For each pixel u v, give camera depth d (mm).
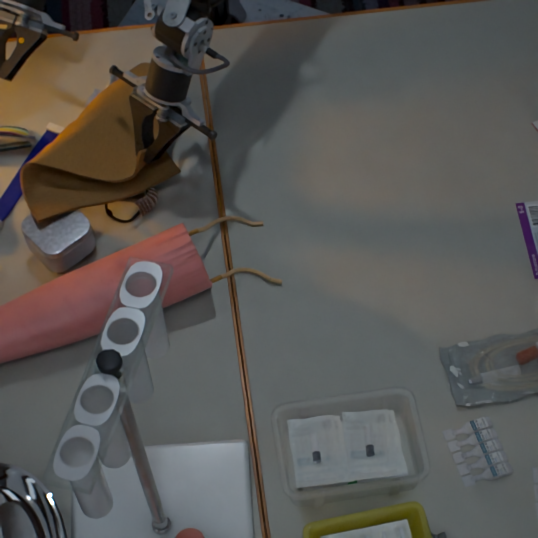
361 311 1571
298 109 1730
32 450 1473
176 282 1506
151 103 1543
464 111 1730
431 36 1798
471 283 1593
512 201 1656
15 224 1631
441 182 1670
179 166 1680
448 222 1639
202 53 1487
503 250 1618
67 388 1514
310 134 1708
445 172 1679
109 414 1009
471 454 1476
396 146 1699
